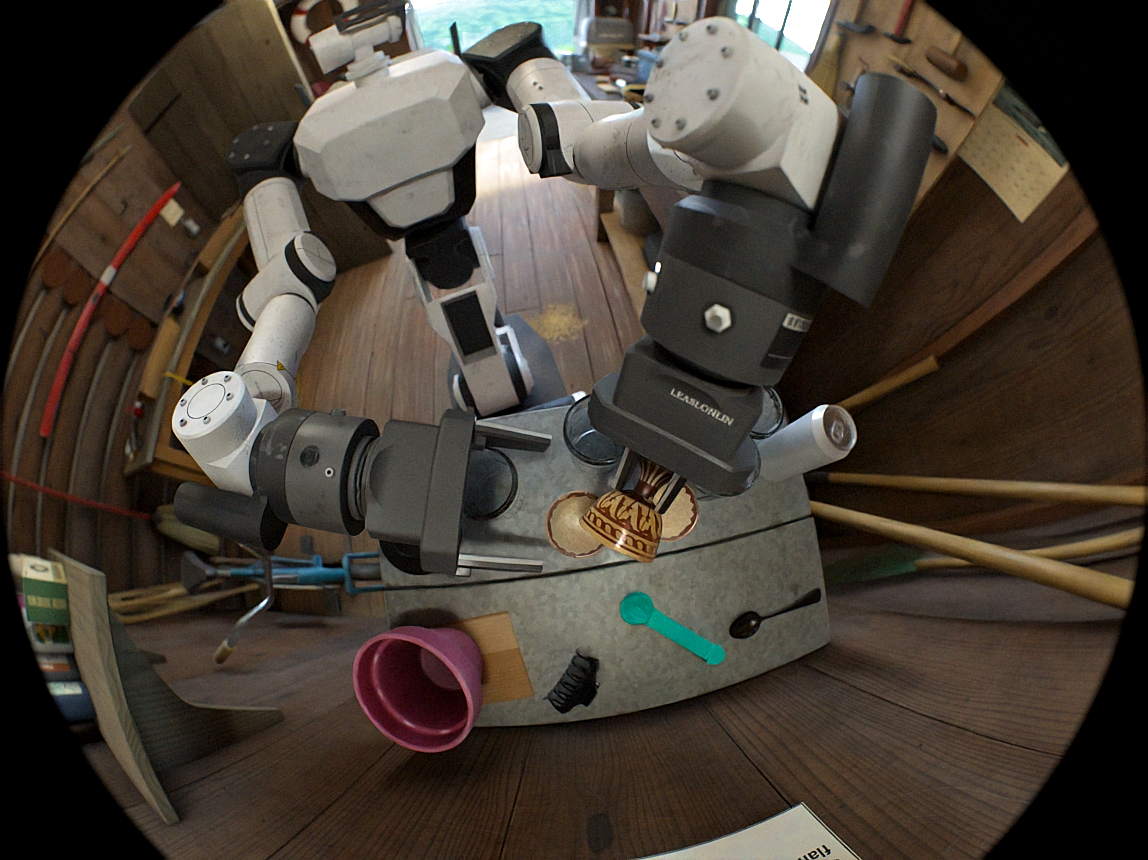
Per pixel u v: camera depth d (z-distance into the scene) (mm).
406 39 880
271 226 228
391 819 139
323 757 206
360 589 748
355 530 195
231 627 681
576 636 372
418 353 1479
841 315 861
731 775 179
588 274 1597
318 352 1517
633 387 183
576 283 1579
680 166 146
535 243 1680
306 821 96
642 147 138
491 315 645
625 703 345
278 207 227
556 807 180
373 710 238
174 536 737
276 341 214
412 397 1412
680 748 244
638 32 1067
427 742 233
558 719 339
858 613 402
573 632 373
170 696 101
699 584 386
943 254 379
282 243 243
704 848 103
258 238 228
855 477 729
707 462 181
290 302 243
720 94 54
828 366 998
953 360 460
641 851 116
